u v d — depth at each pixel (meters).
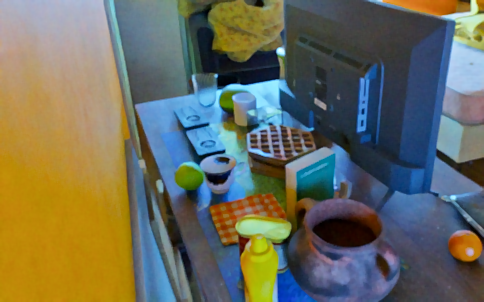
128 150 1.452
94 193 0.551
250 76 3.285
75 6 0.720
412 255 0.908
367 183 1.135
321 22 1.168
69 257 0.349
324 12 1.153
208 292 0.835
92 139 0.625
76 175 0.444
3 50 0.268
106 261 0.557
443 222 0.996
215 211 1.035
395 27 0.943
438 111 0.918
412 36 0.902
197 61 3.290
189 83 3.873
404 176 0.989
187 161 1.251
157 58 3.237
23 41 0.322
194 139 1.308
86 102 0.632
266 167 1.154
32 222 0.265
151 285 1.036
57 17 0.505
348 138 1.149
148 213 1.391
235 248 0.934
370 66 1.011
